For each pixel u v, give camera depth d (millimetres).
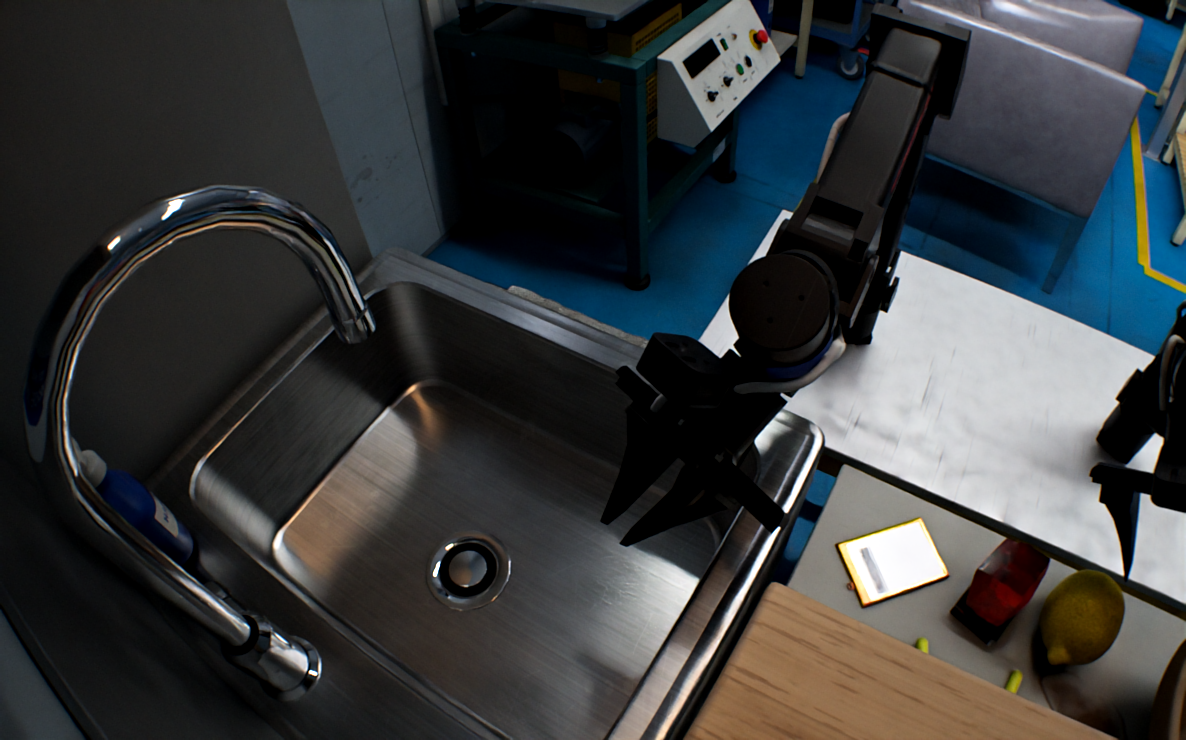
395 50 1601
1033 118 1527
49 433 246
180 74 488
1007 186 1725
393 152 1759
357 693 474
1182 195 1979
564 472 766
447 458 784
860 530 625
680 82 1468
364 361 771
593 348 672
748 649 180
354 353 753
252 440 663
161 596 339
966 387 808
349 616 669
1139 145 2398
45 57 377
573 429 762
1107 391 789
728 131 2051
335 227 726
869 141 481
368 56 1536
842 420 789
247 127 572
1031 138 1567
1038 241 2000
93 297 245
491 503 746
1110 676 507
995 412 782
